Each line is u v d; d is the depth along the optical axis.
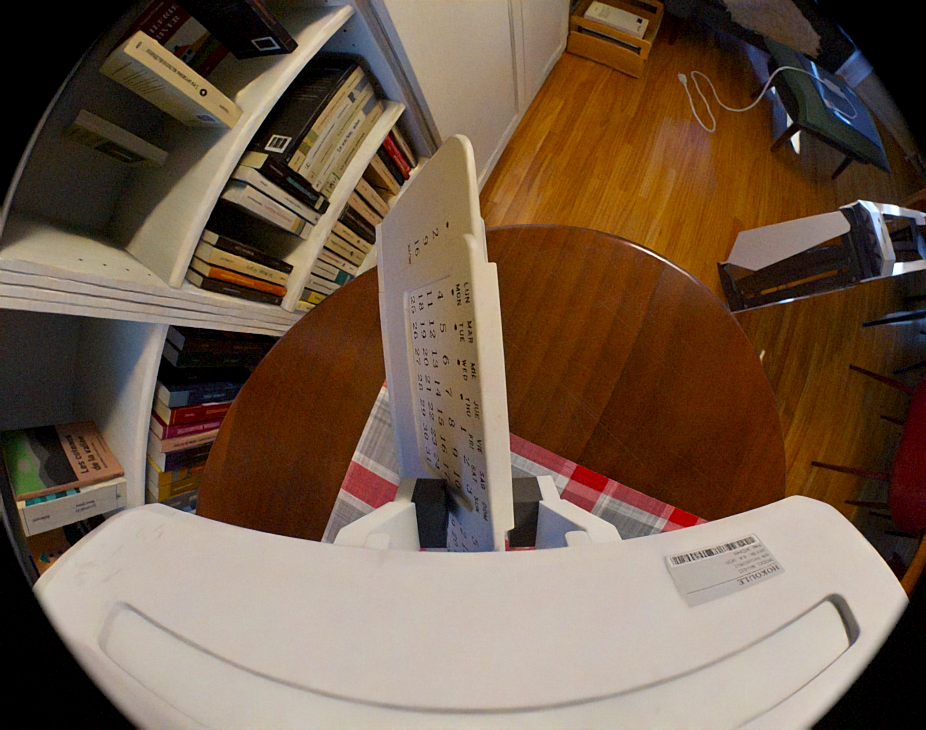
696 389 0.264
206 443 0.436
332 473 0.302
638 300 0.271
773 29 0.499
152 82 0.146
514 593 0.056
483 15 0.442
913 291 0.751
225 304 0.348
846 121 0.477
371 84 0.433
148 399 0.277
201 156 0.261
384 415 0.294
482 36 0.491
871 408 0.835
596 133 1.001
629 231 0.993
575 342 0.277
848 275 0.438
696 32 0.920
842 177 0.836
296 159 0.373
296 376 0.307
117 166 0.258
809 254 0.545
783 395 0.920
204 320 0.325
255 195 0.340
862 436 0.843
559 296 0.279
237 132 0.254
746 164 0.926
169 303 0.264
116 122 0.211
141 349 0.269
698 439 0.263
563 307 0.278
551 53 0.865
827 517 0.054
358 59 0.367
